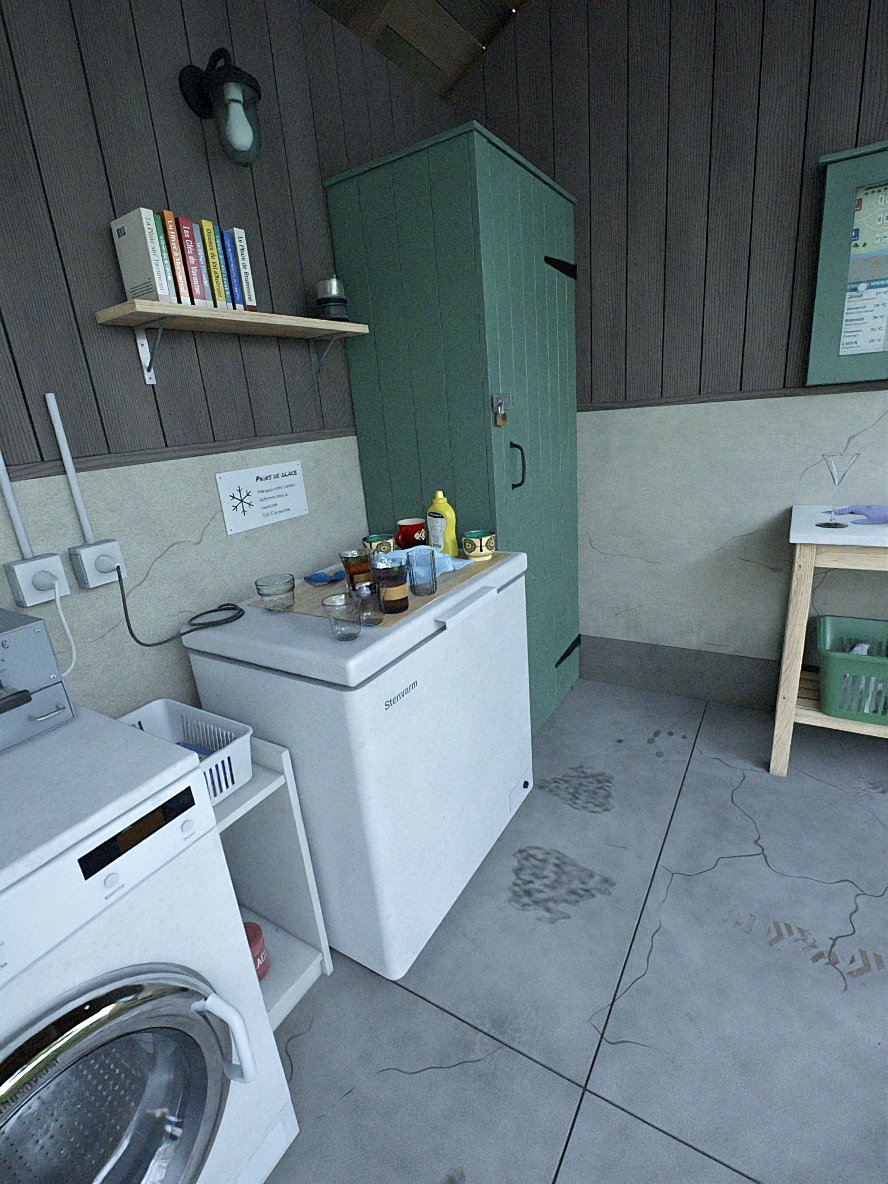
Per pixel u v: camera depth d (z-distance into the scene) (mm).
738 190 1776
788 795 1771
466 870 1491
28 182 1018
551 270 1839
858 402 1785
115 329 1179
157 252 1106
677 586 2274
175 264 1140
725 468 2049
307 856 1225
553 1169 947
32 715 820
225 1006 753
